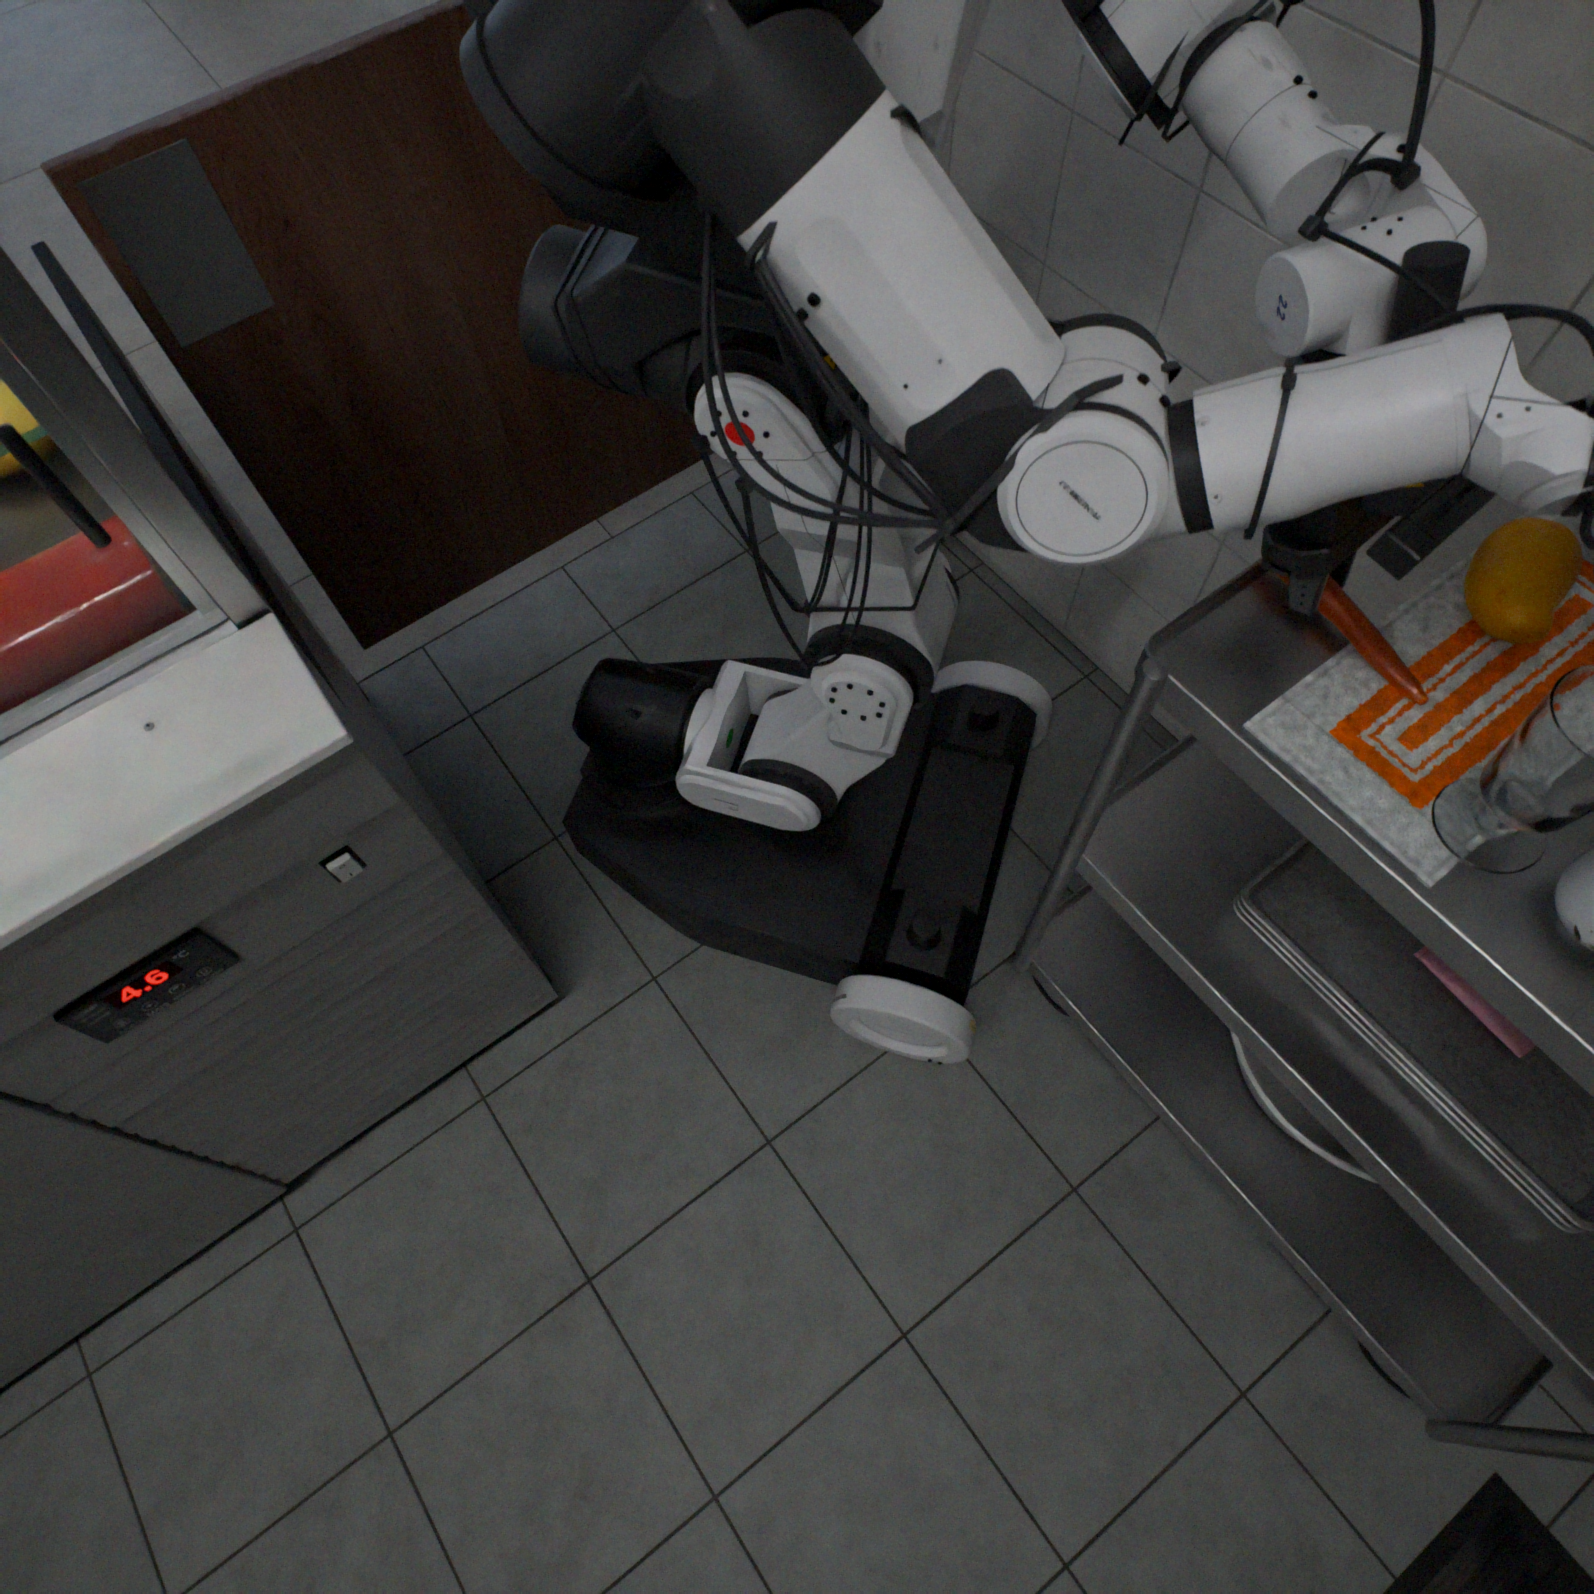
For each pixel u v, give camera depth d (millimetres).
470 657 1936
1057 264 1411
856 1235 1444
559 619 1967
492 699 1890
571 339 856
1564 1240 952
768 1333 1393
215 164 1144
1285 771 807
